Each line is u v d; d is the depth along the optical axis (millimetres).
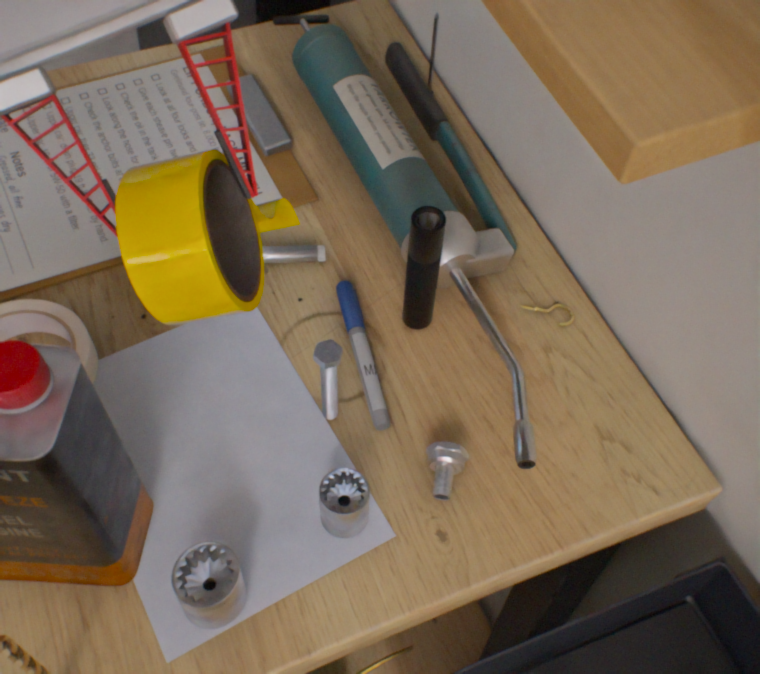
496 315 710
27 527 499
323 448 640
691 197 576
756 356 567
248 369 676
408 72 836
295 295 718
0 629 568
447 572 591
